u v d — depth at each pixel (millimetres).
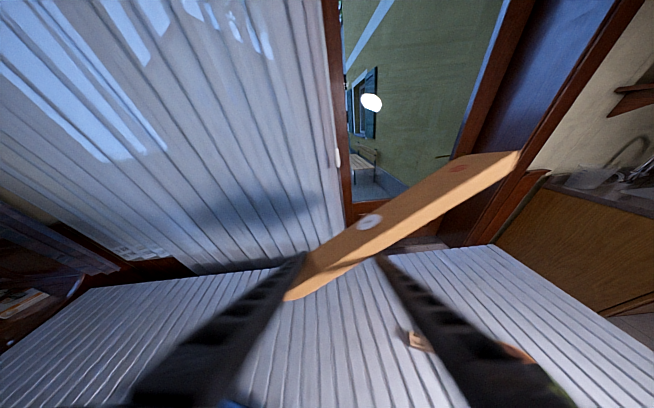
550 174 974
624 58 637
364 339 492
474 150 1102
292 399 399
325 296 625
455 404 369
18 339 766
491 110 952
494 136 963
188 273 1334
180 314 619
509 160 119
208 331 62
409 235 1661
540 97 741
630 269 729
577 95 691
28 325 851
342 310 573
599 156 918
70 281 1104
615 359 407
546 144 847
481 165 124
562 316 497
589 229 824
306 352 478
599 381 379
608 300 807
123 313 641
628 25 577
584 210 828
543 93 729
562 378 388
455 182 126
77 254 835
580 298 902
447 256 747
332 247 157
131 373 473
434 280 642
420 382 410
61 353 536
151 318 612
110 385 453
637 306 761
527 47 752
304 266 159
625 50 622
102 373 479
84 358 517
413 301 76
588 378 390
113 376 470
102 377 471
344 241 153
